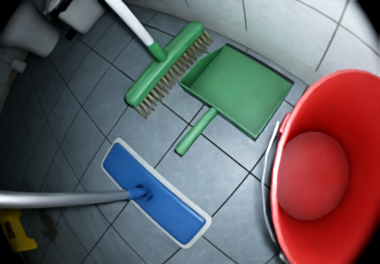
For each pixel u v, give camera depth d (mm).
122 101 596
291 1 235
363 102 213
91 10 708
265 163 218
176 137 512
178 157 499
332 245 213
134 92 457
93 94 652
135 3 692
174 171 495
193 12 509
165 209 458
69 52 798
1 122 1075
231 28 465
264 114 448
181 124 516
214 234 429
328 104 260
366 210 219
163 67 454
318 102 244
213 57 516
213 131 485
